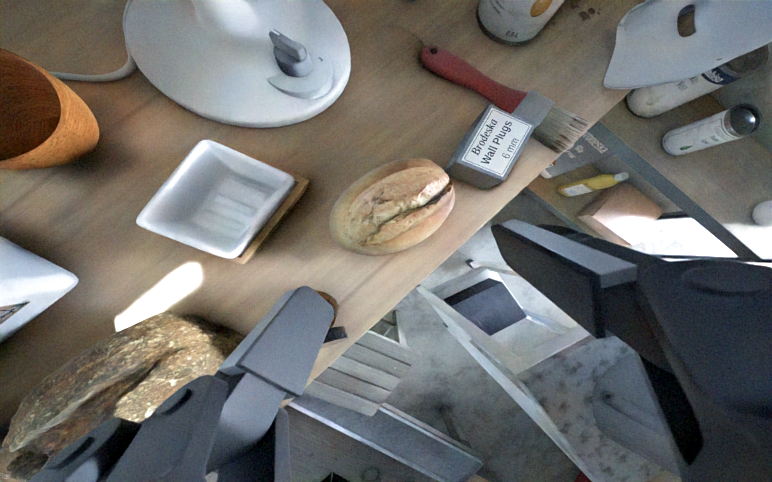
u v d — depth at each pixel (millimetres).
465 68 237
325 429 823
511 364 390
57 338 208
